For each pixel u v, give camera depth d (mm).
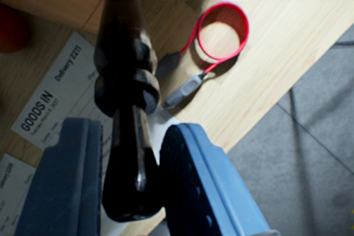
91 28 209
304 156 1390
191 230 57
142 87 86
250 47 306
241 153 1374
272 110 1268
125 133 80
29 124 343
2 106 333
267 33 299
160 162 87
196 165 56
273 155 1383
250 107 340
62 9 149
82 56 305
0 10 238
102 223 423
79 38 296
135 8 113
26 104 330
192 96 331
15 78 317
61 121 342
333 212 1572
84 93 325
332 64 1174
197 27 288
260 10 288
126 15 104
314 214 1576
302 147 1365
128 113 85
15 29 252
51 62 309
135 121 84
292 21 294
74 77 316
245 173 1432
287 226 1616
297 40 303
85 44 299
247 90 329
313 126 1311
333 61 1168
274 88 329
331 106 1265
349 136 1341
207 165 56
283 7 288
